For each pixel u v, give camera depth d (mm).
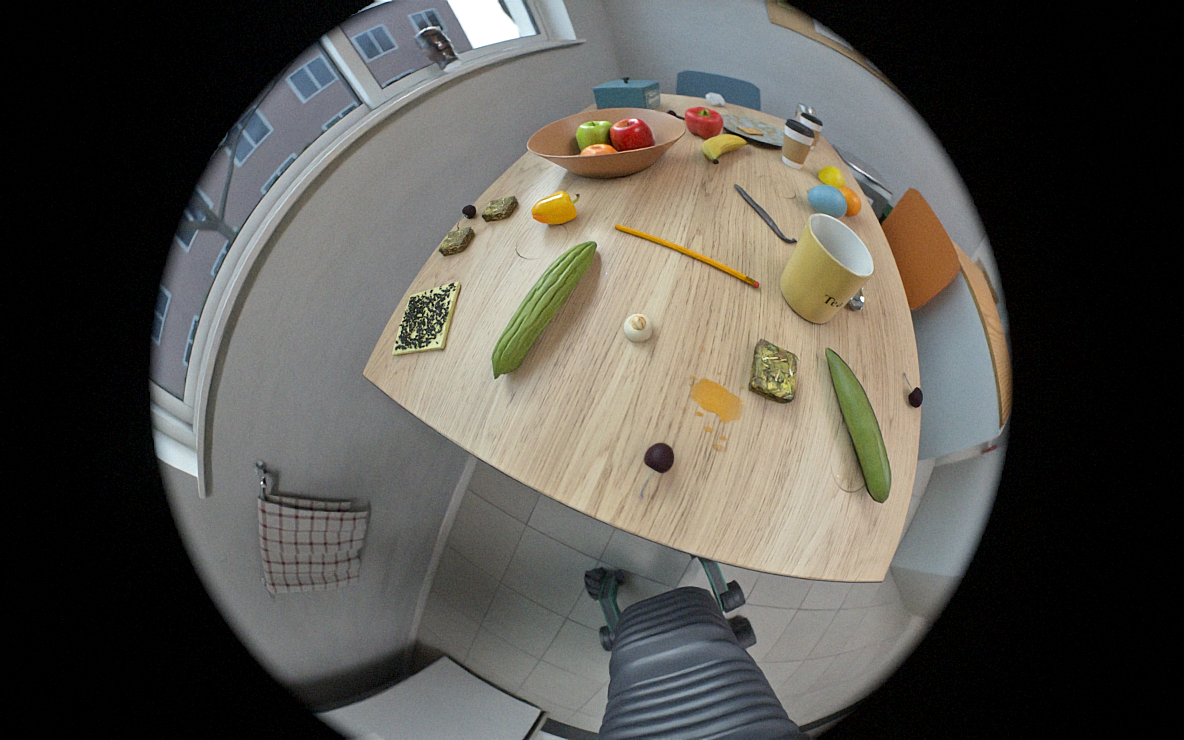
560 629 741
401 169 369
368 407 524
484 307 316
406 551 728
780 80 409
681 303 261
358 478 519
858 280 136
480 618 800
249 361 211
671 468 214
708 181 319
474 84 355
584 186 363
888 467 122
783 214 273
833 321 214
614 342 263
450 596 854
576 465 233
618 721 146
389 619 620
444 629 791
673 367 242
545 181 392
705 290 260
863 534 134
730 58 440
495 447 254
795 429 196
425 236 519
